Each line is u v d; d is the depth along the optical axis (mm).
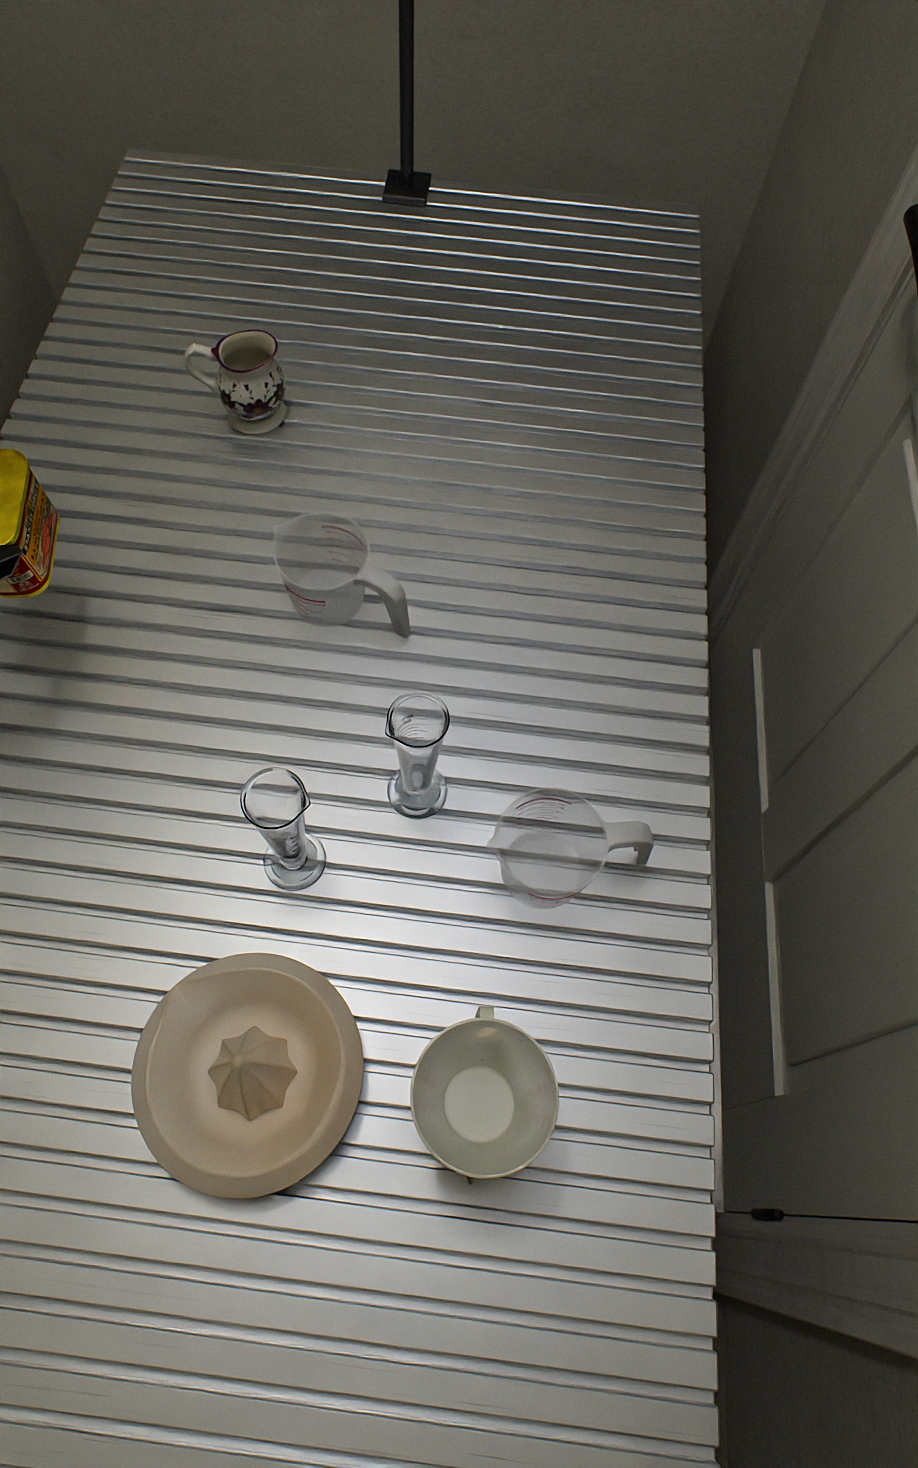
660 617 1004
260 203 1306
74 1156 760
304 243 1266
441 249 1268
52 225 1999
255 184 1322
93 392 1130
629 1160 761
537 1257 727
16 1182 739
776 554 1444
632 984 827
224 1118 759
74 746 915
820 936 1127
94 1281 710
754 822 1411
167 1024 760
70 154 1852
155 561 1018
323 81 1679
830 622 1205
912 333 1041
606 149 1733
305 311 1205
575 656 979
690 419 1138
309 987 772
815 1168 1057
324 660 968
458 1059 716
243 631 981
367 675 961
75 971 816
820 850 1175
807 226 1458
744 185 1765
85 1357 689
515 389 1163
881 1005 953
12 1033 791
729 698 1620
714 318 2031
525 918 850
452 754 936
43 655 960
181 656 967
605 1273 733
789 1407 1057
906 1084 878
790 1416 1052
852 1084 989
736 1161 1321
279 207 1309
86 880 854
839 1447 931
